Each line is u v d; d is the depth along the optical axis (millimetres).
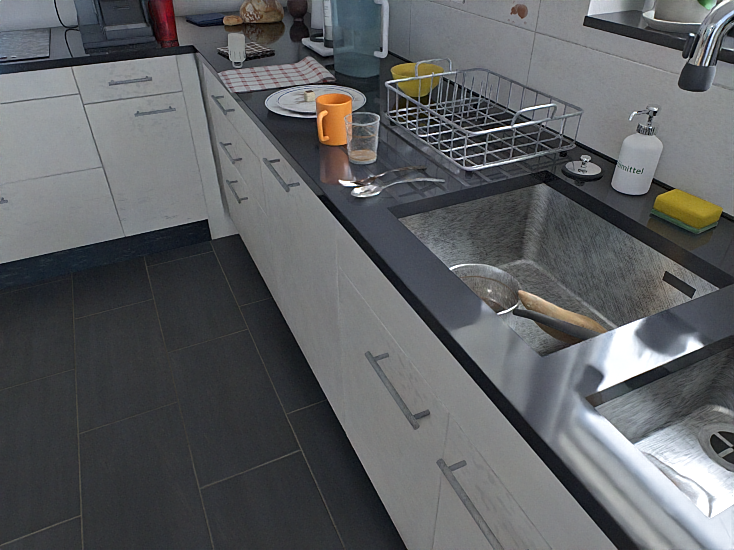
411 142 1241
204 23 2350
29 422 1721
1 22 2243
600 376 645
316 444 1645
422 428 948
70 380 1867
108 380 1866
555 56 1224
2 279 2284
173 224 2411
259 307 2185
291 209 1400
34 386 1846
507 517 741
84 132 2059
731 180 933
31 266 2307
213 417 1732
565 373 650
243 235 2259
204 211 2441
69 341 2029
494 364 663
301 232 1367
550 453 566
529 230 1190
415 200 1011
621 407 685
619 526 495
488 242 1159
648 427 751
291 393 1811
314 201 1193
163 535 1417
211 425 1706
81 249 2359
